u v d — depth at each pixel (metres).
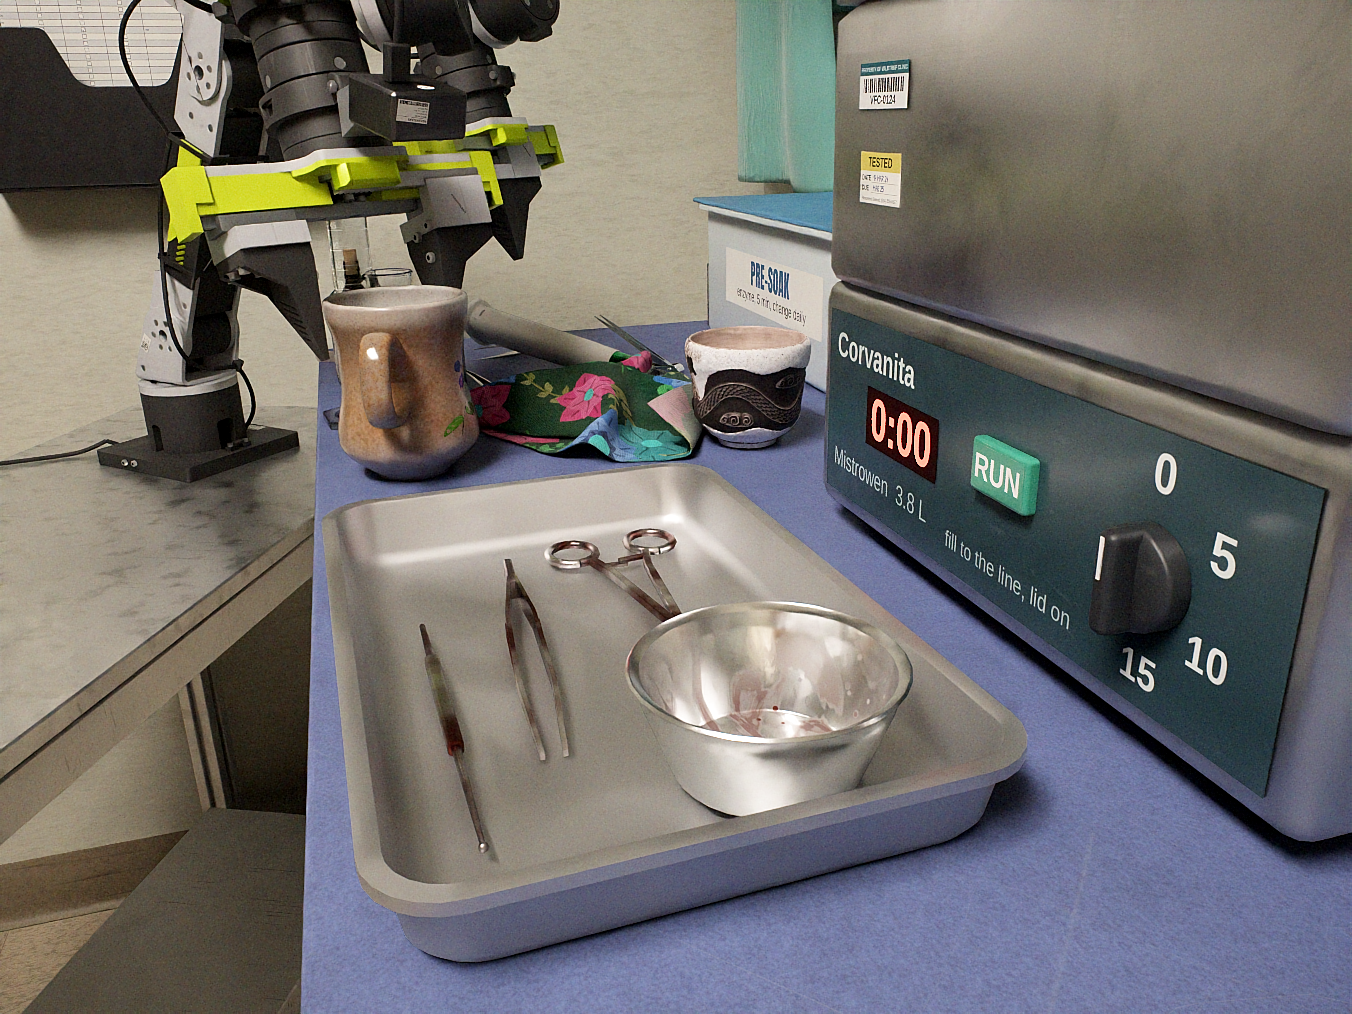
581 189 1.464
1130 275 0.300
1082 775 0.326
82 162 1.210
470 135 0.811
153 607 0.779
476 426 0.606
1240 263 0.263
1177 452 0.293
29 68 1.166
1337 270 0.237
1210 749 0.294
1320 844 0.294
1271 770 0.275
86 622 0.757
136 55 1.240
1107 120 0.301
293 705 1.581
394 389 0.566
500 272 1.467
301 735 1.600
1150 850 0.293
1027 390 0.355
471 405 0.604
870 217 0.442
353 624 0.380
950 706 0.322
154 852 1.587
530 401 0.680
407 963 0.258
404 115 0.506
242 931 1.183
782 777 0.286
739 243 0.887
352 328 0.556
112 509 0.978
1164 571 0.292
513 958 0.259
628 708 0.365
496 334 0.859
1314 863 0.286
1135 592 0.302
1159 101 0.282
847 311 0.478
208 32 0.899
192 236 0.534
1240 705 0.282
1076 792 0.318
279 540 0.900
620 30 1.412
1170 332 0.288
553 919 0.254
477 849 0.296
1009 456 0.361
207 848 1.320
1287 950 0.257
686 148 1.488
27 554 0.879
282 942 1.167
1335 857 0.288
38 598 0.797
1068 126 0.317
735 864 0.267
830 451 0.512
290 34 0.554
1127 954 0.257
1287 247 0.249
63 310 1.324
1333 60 0.232
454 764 0.335
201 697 1.445
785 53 1.183
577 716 0.361
